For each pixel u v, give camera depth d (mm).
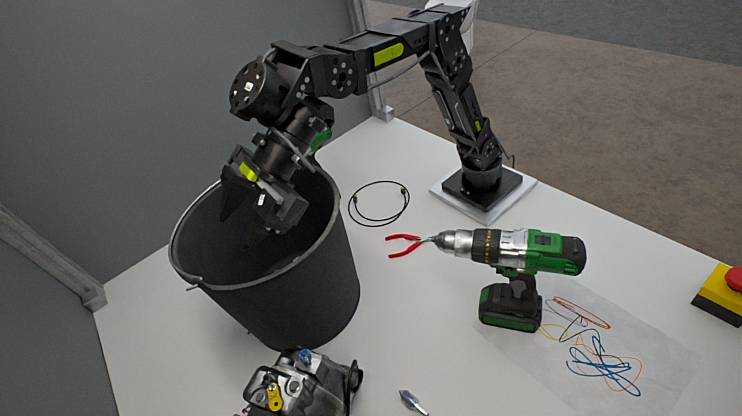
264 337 691
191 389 730
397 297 783
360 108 1261
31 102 733
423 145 1132
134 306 909
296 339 691
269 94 417
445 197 939
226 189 525
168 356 792
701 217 1626
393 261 850
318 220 822
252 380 505
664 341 624
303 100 459
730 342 604
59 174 814
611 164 1948
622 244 765
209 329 819
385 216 954
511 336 679
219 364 755
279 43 464
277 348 741
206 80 916
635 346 627
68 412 598
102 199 890
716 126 1990
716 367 583
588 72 2591
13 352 577
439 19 553
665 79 2364
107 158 858
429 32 539
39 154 777
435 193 957
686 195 1721
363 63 486
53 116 764
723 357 591
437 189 965
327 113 494
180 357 785
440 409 619
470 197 901
